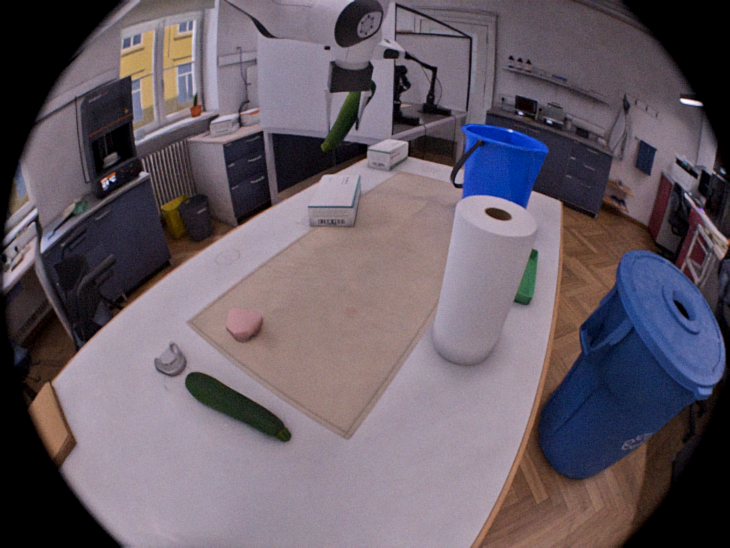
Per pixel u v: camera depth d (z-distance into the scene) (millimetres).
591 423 797
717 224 1136
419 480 361
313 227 874
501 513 884
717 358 393
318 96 1762
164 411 409
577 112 2854
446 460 384
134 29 1276
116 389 415
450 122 2439
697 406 915
